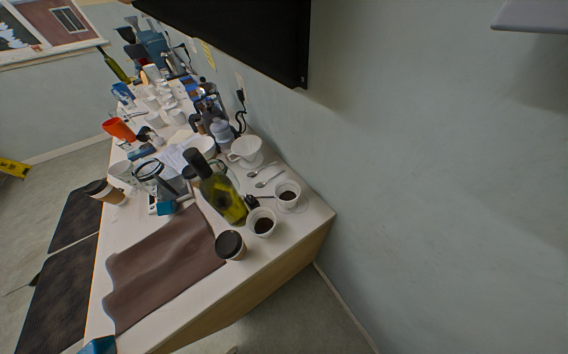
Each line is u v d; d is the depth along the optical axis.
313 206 0.498
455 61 0.142
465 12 0.125
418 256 0.289
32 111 2.065
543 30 0.066
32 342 1.050
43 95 2.031
